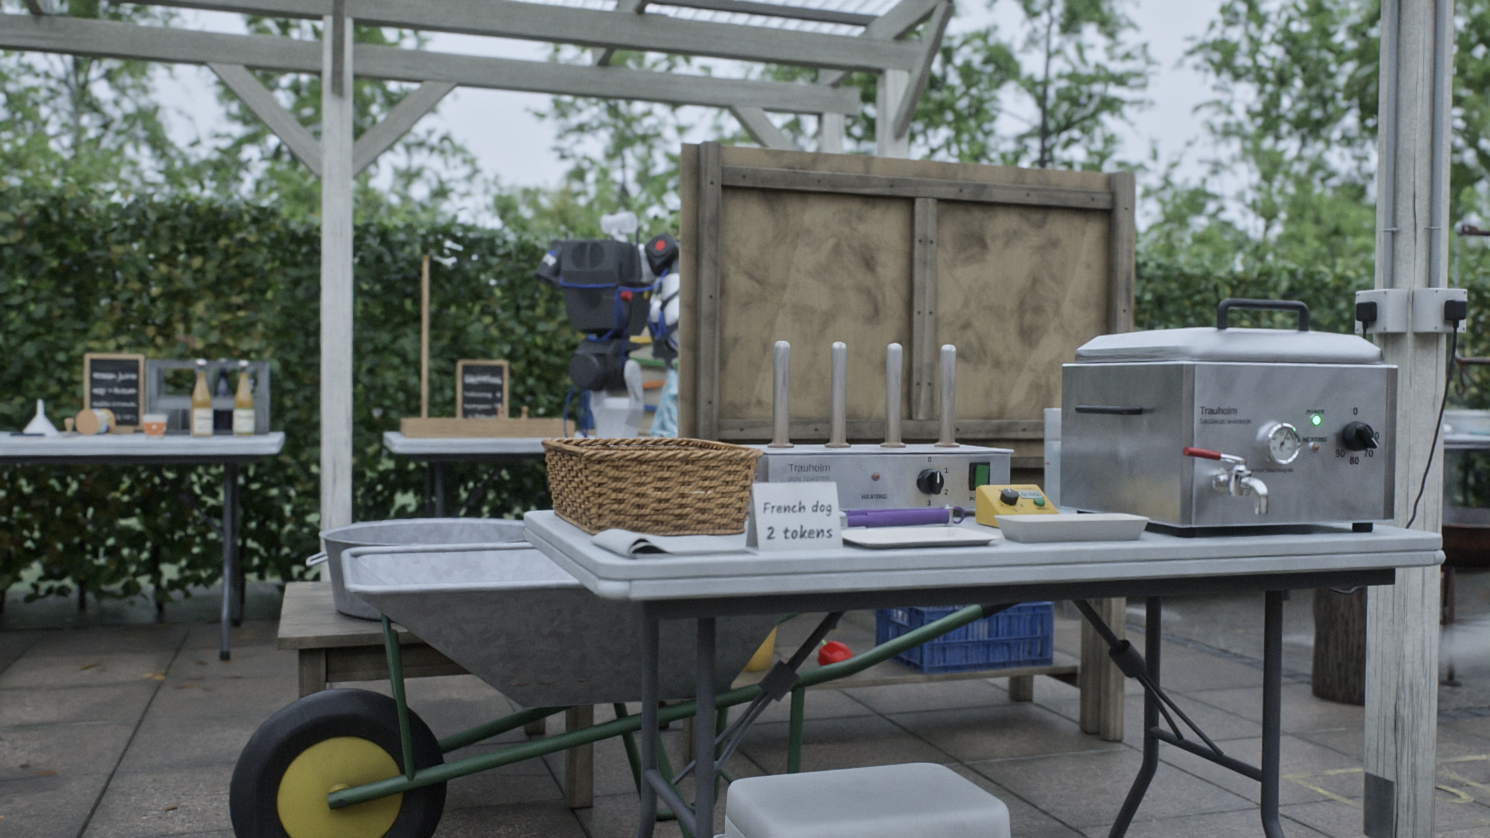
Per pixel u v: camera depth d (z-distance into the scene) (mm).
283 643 2622
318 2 4337
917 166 3274
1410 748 2552
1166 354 1751
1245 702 3906
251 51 4884
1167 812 2876
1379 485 1819
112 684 3976
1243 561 1708
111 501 4905
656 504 1669
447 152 28898
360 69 5008
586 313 4232
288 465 5798
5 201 4769
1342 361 1796
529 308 5772
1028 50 25294
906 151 5026
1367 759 2622
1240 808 2909
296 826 2309
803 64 4934
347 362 4397
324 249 4364
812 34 4892
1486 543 4144
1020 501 1855
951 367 2067
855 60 4949
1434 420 2549
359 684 4011
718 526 1704
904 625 3531
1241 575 1756
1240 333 1767
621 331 4271
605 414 4365
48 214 4867
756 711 1804
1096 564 1639
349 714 2320
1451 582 4231
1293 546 1731
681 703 2387
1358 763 3274
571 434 4761
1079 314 3433
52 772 3072
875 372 3253
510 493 5426
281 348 5384
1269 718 1913
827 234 3202
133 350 4952
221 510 5207
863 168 3228
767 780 1962
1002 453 1998
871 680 3365
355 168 5014
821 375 3207
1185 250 21428
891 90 5000
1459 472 7179
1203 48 27292
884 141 5012
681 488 1675
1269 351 1758
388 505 5818
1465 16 28009
